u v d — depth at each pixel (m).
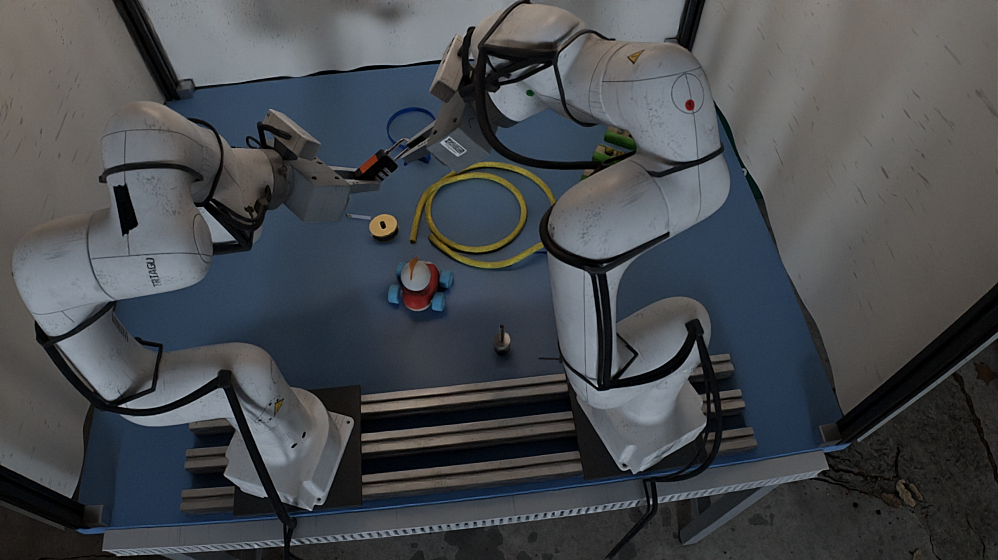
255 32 1.264
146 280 0.504
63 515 0.791
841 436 0.891
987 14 0.581
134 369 0.621
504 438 0.897
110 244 0.489
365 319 1.036
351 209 1.160
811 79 0.954
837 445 0.908
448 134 0.738
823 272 0.974
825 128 0.921
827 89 0.908
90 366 0.568
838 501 1.712
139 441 0.923
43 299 0.496
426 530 0.889
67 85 0.956
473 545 1.673
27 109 0.852
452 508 0.876
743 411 0.944
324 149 1.243
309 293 1.064
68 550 1.646
